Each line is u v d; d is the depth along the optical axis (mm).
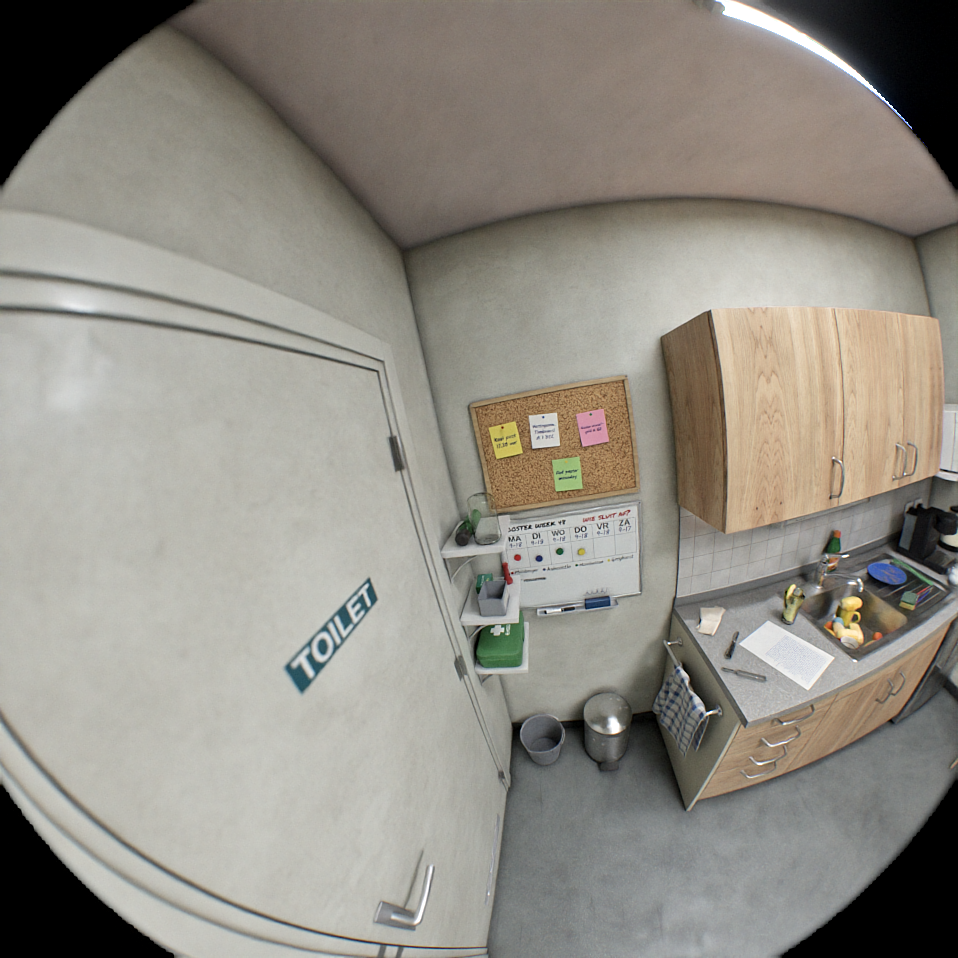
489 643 1022
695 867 494
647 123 403
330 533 436
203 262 226
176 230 181
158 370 193
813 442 579
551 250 859
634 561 1087
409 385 861
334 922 146
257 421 322
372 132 401
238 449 290
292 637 316
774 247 665
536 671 1328
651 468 996
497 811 897
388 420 698
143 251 147
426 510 816
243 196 261
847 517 838
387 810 357
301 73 208
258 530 304
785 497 636
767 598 919
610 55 229
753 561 988
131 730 110
